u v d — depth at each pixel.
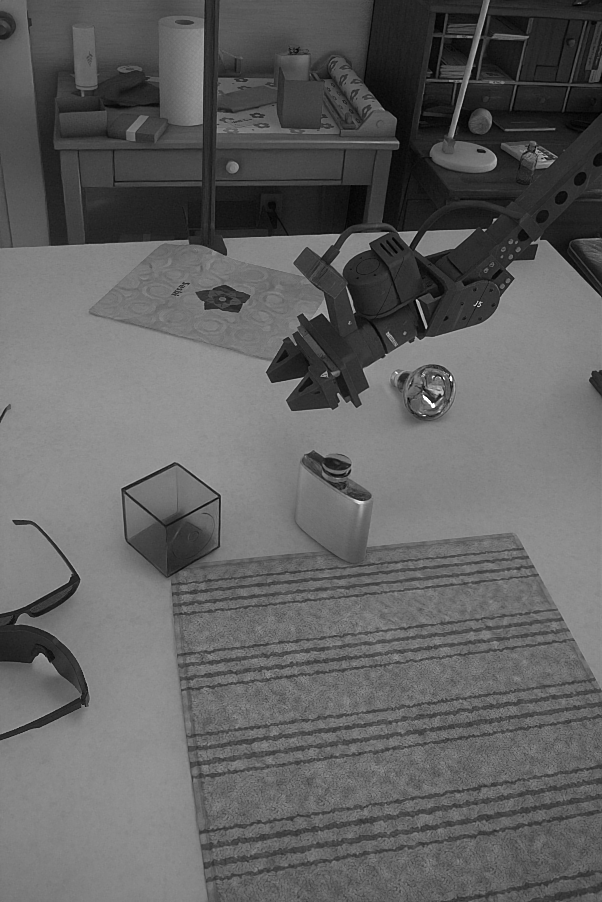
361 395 1.249
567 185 0.919
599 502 1.111
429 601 0.957
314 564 0.986
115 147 2.065
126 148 2.072
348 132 2.185
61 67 2.462
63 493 1.048
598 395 1.296
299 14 2.495
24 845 0.720
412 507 1.077
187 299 1.413
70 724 0.811
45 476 1.068
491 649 0.912
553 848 0.749
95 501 1.042
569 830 0.763
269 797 0.767
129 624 0.906
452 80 2.427
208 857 0.721
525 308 1.480
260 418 1.190
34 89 2.291
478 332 1.407
